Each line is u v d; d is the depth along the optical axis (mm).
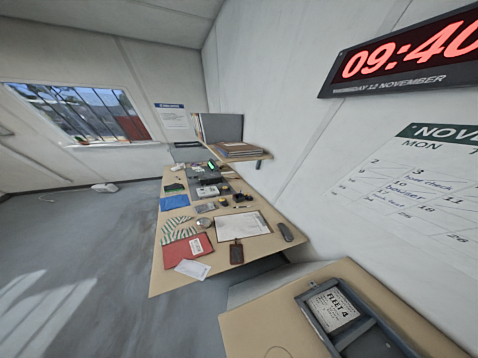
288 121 554
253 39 571
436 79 209
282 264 1058
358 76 289
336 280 416
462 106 215
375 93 280
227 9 657
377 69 261
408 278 364
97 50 1013
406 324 347
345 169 414
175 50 1132
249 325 339
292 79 471
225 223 786
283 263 1065
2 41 871
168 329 727
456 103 219
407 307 379
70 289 877
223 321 344
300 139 530
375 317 338
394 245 367
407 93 259
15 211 1521
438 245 291
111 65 1095
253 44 581
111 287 892
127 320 754
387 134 304
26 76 1015
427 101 243
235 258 598
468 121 215
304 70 422
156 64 1168
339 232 516
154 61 1149
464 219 250
